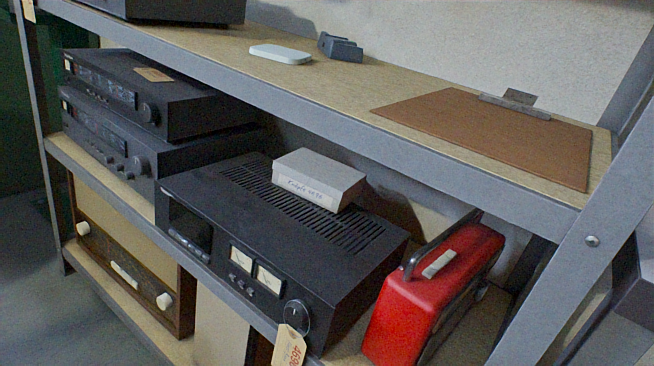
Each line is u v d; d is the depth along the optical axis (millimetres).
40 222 1435
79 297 1172
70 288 1195
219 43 644
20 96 1420
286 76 523
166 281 926
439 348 632
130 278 1041
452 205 833
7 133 1437
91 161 947
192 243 687
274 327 608
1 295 1127
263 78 488
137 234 945
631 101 600
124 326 1113
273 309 592
